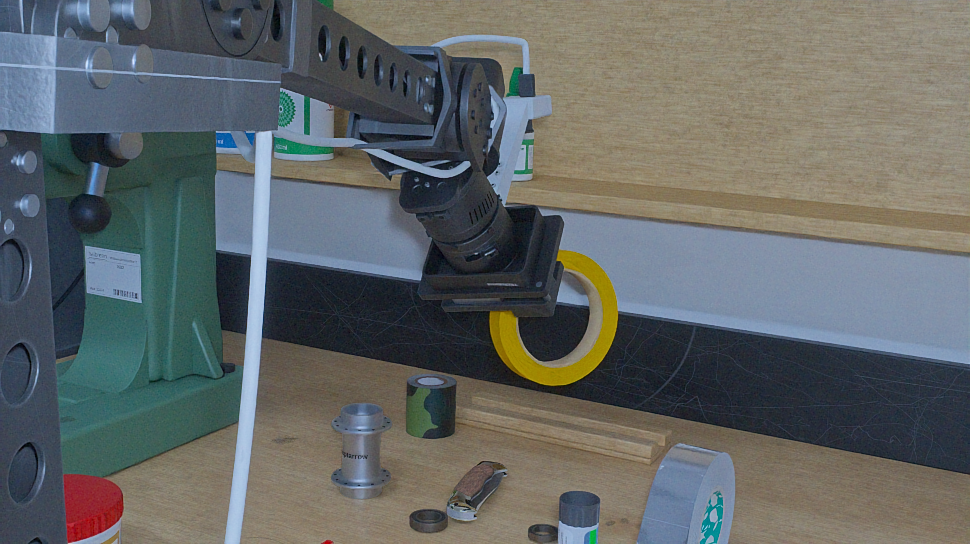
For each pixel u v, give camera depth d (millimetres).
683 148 1128
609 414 1177
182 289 1065
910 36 1012
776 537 896
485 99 754
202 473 985
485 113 757
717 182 1117
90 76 264
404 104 621
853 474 1034
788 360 1106
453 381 1102
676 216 1029
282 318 1401
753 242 1132
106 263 1060
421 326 1304
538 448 1072
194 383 1069
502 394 1231
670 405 1172
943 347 1062
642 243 1189
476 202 791
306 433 1091
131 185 1005
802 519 932
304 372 1285
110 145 898
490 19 1207
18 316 287
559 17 1169
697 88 1112
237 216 1446
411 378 1107
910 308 1070
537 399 1218
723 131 1107
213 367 1083
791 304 1124
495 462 993
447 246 817
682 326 1152
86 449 943
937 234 925
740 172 1105
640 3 1126
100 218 905
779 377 1113
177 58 303
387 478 951
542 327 1229
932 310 1061
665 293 1185
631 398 1192
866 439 1082
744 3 1077
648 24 1125
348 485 934
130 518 890
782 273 1123
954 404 1038
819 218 969
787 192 1086
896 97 1026
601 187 1120
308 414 1145
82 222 900
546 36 1180
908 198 1035
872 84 1034
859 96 1041
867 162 1047
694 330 1147
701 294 1167
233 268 1426
